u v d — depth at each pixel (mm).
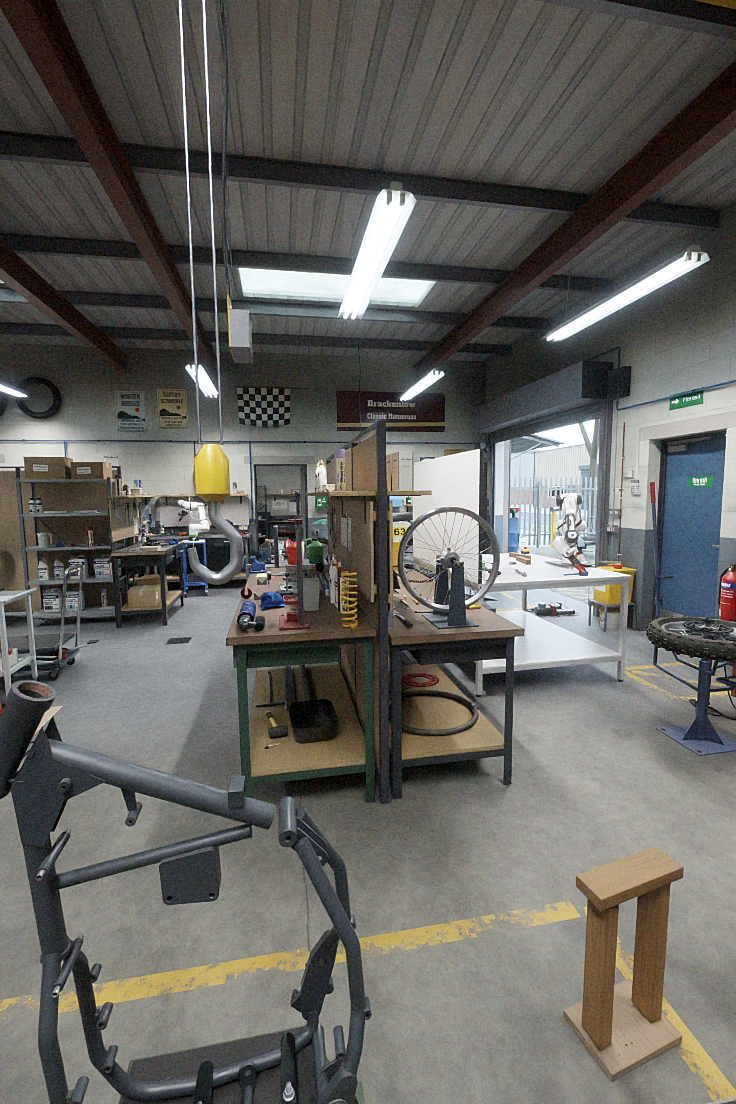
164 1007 1469
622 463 5507
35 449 7848
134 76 2797
